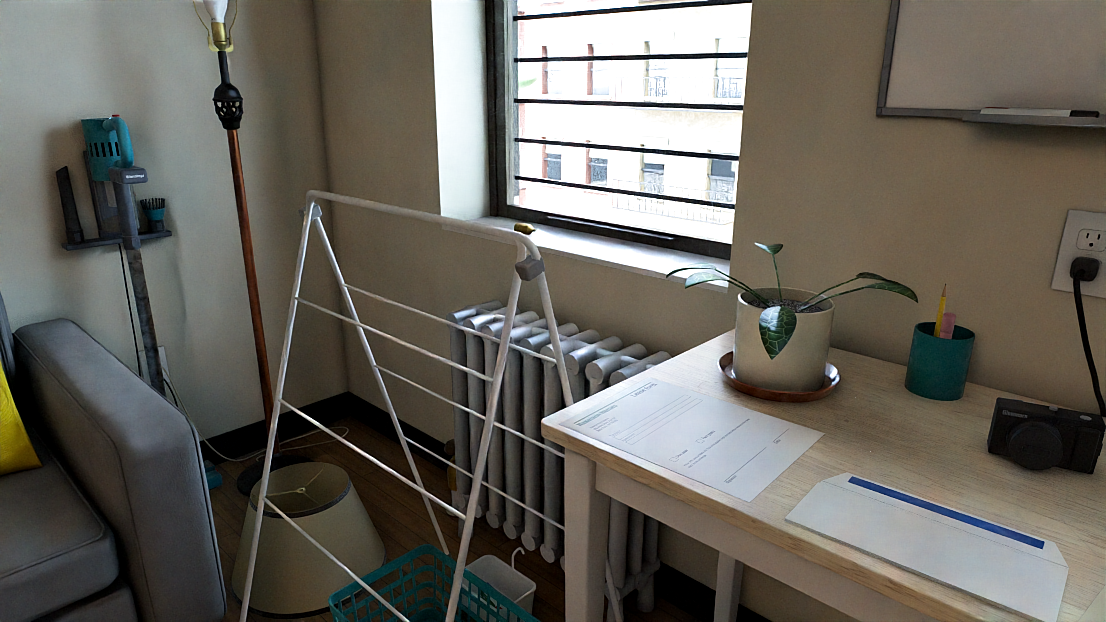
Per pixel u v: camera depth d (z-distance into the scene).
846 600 0.739
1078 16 0.912
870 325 1.200
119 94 1.853
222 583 1.406
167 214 2.004
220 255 2.139
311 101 2.239
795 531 0.729
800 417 0.977
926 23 1.035
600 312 1.627
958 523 0.741
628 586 1.546
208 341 2.170
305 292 2.371
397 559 1.538
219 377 2.220
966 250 1.072
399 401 2.346
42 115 1.742
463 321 1.691
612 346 1.530
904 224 1.126
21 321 1.806
